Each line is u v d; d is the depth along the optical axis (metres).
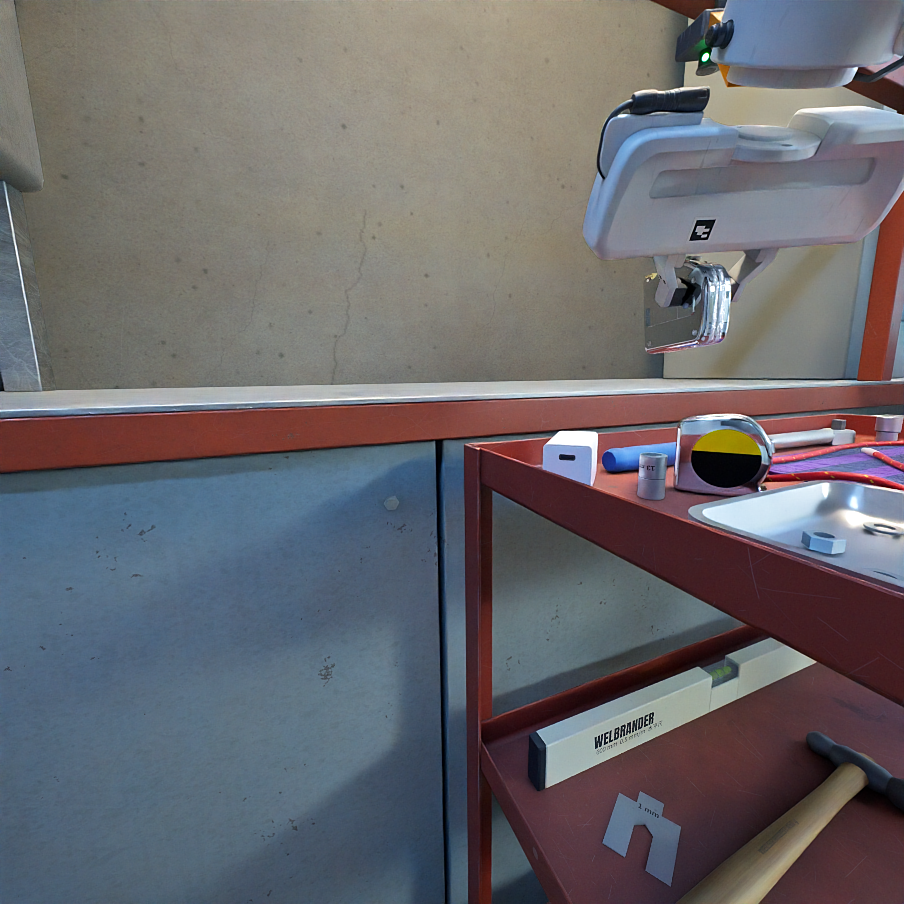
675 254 0.297
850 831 0.412
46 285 0.937
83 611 0.374
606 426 0.563
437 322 1.303
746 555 0.180
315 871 0.507
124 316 1.000
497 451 0.454
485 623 0.487
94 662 0.384
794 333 1.061
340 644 0.475
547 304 1.447
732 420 0.352
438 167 1.233
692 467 0.372
